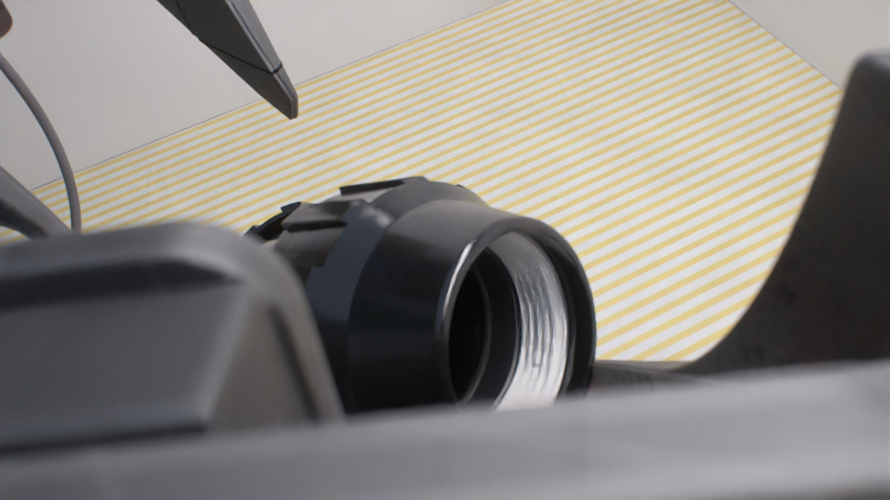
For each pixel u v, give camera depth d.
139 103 0.690
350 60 0.769
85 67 0.636
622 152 0.660
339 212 0.119
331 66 0.764
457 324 0.154
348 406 0.110
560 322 0.133
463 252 0.104
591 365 0.127
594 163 0.656
